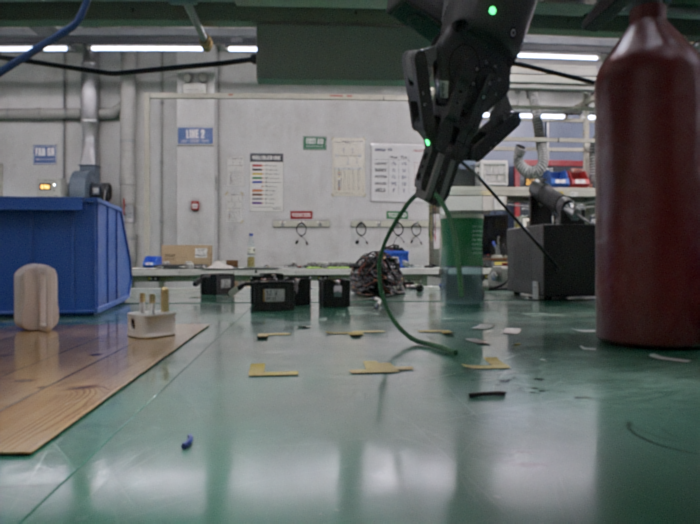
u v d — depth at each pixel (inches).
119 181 266.09
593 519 7.58
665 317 20.80
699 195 20.92
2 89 271.00
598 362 18.79
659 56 20.89
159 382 16.11
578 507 7.96
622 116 21.64
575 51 243.45
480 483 8.89
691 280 20.78
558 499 8.24
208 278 52.84
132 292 56.54
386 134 282.77
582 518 7.62
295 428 11.82
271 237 279.29
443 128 19.85
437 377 16.72
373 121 282.36
